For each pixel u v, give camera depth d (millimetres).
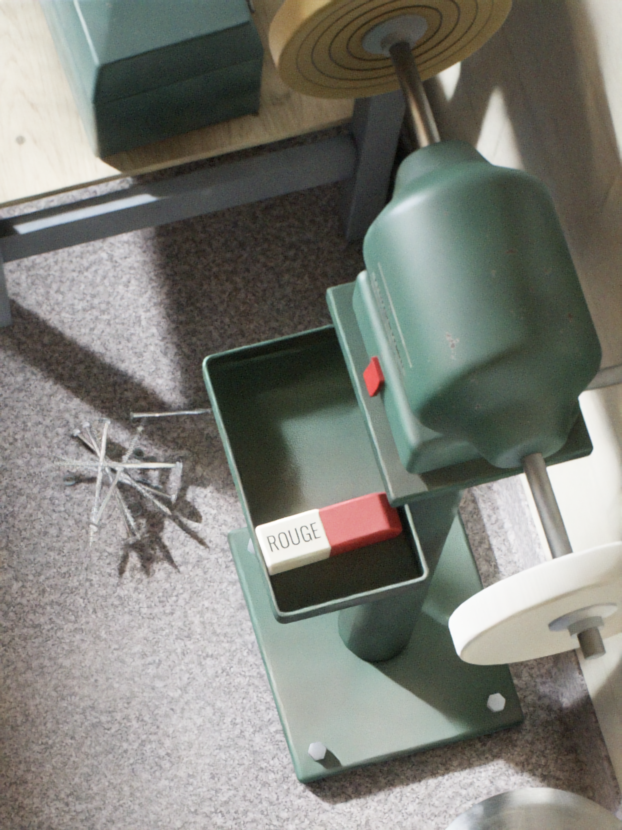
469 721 2849
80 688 2867
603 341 2344
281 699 2849
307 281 2989
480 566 2914
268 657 2860
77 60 2625
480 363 1833
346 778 2852
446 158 1900
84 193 3006
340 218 2997
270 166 2772
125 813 2836
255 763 2853
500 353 1829
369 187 2863
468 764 2860
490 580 2911
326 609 2191
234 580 2902
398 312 1883
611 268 2253
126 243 2993
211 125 2764
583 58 2175
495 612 1797
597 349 1875
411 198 1869
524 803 2471
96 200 2757
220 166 2770
